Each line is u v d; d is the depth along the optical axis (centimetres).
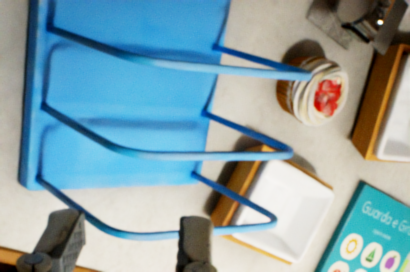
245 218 67.9
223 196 66.8
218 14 56.4
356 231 82.1
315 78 62.9
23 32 49.3
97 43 42.7
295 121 69.5
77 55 50.6
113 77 53.1
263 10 61.3
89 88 52.3
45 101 50.6
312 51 66.9
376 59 72.1
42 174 53.0
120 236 44.5
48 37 48.7
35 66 49.1
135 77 54.3
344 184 78.5
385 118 71.3
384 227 85.3
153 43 53.9
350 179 78.8
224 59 61.0
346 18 63.0
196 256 23.1
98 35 50.9
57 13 48.4
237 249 72.4
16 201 54.7
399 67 69.6
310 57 64.1
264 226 51.0
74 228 24.5
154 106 56.5
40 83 49.8
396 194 85.5
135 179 58.5
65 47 49.8
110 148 42.8
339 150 75.5
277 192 68.7
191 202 65.8
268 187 68.0
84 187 55.8
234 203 64.2
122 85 53.9
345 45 68.8
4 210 54.4
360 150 73.9
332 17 66.2
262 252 69.5
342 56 69.6
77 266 61.1
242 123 65.4
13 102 51.1
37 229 56.9
